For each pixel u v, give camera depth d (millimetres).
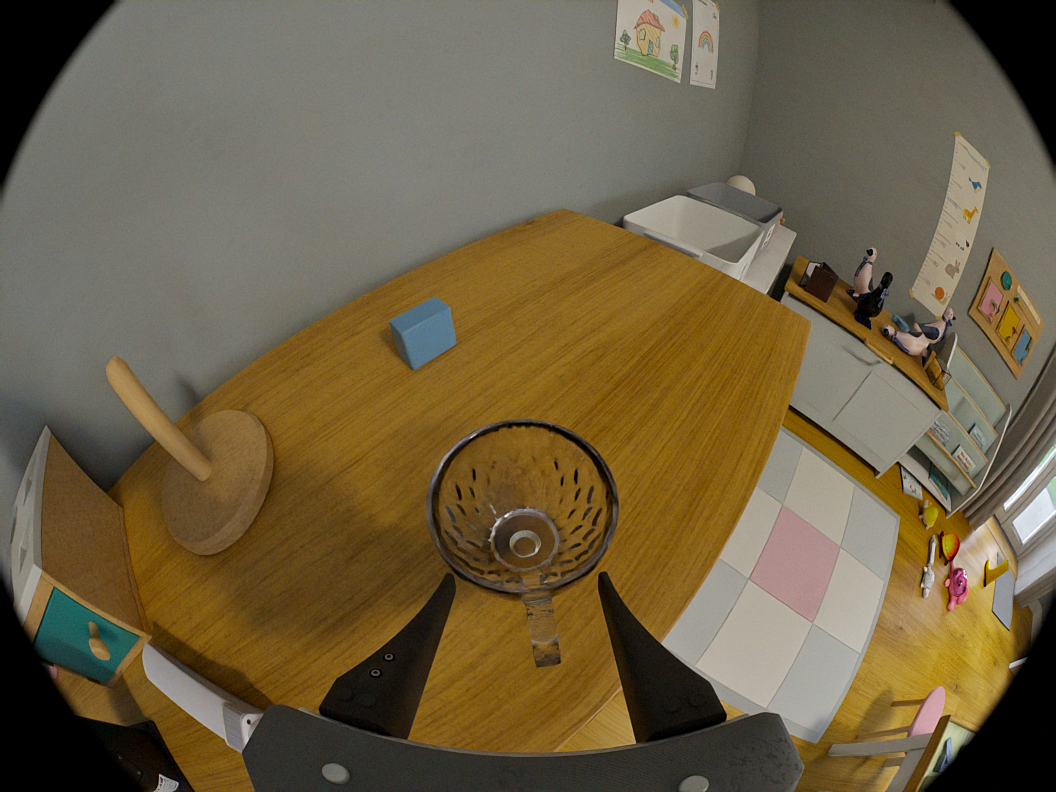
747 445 225
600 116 481
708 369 277
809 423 1140
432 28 227
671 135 665
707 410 247
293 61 163
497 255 405
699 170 881
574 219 487
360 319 324
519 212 491
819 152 856
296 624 139
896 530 756
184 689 61
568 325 313
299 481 204
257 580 152
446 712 118
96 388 141
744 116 941
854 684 424
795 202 1072
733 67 685
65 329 85
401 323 253
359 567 169
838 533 812
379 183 314
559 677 133
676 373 273
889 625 516
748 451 221
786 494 943
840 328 861
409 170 330
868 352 806
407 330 247
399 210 352
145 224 141
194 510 158
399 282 368
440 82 282
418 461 219
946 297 656
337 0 139
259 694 99
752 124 998
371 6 167
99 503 111
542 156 455
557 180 507
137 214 128
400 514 194
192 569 142
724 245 659
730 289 368
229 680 97
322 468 212
